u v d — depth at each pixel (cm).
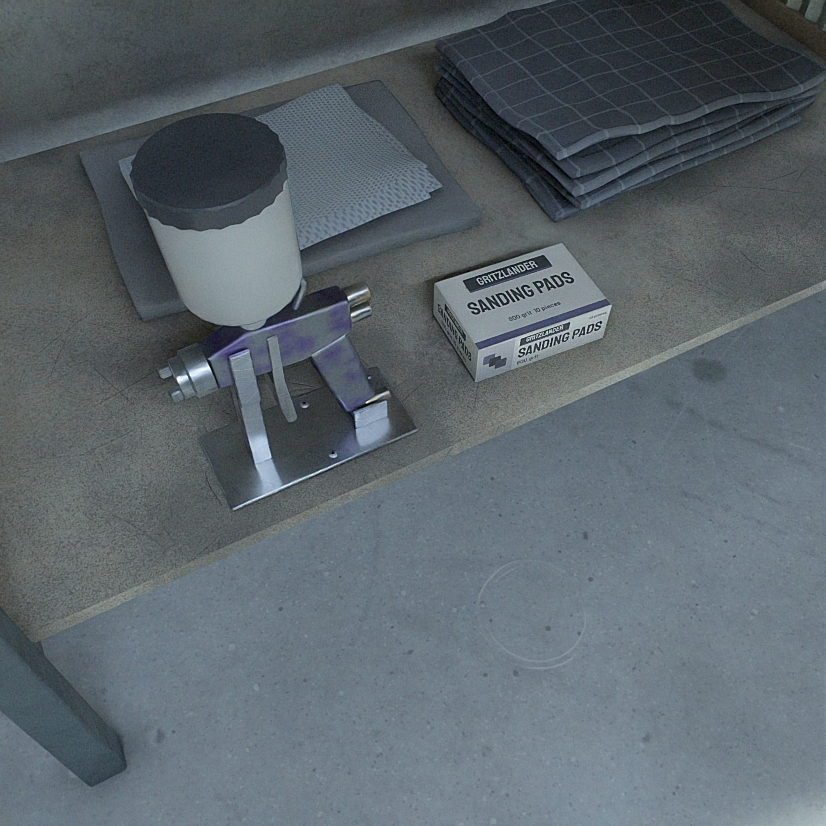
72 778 86.8
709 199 103.1
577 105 98.8
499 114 99.4
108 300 92.4
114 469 79.6
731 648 95.4
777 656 94.9
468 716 90.7
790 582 100.2
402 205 98.7
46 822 84.3
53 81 105.3
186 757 88.1
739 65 104.5
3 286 93.6
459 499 106.6
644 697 92.1
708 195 103.5
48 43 101.8
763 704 91.7
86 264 95.7
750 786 86.7
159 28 106.9
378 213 96.6
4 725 89.9
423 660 94.3
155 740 89.0
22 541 75.1
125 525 76.1
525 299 86.0
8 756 88.0
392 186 98.9
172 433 82.1
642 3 112.9
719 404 115.8
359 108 108.3
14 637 63.6
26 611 71.2
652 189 104.1
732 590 99.5
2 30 98.4
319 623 96.8
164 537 75.4
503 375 86.6
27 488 78.3
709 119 100.6
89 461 80.1
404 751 88.6
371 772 87.3
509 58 105.2
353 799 85.8
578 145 94.4
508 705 91.4
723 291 93.9
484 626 96.7
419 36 126.1
